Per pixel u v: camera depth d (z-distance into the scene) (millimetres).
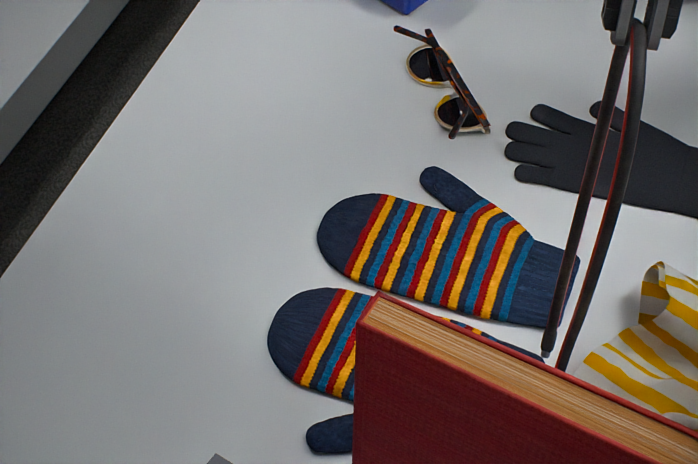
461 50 1102
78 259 923
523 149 1006
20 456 806
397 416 672
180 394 841
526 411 601
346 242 927
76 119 2327
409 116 1040
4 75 2142
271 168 994
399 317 634
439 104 1045
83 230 944
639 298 908
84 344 869
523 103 1054
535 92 1064
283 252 932
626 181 575
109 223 949
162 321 884
